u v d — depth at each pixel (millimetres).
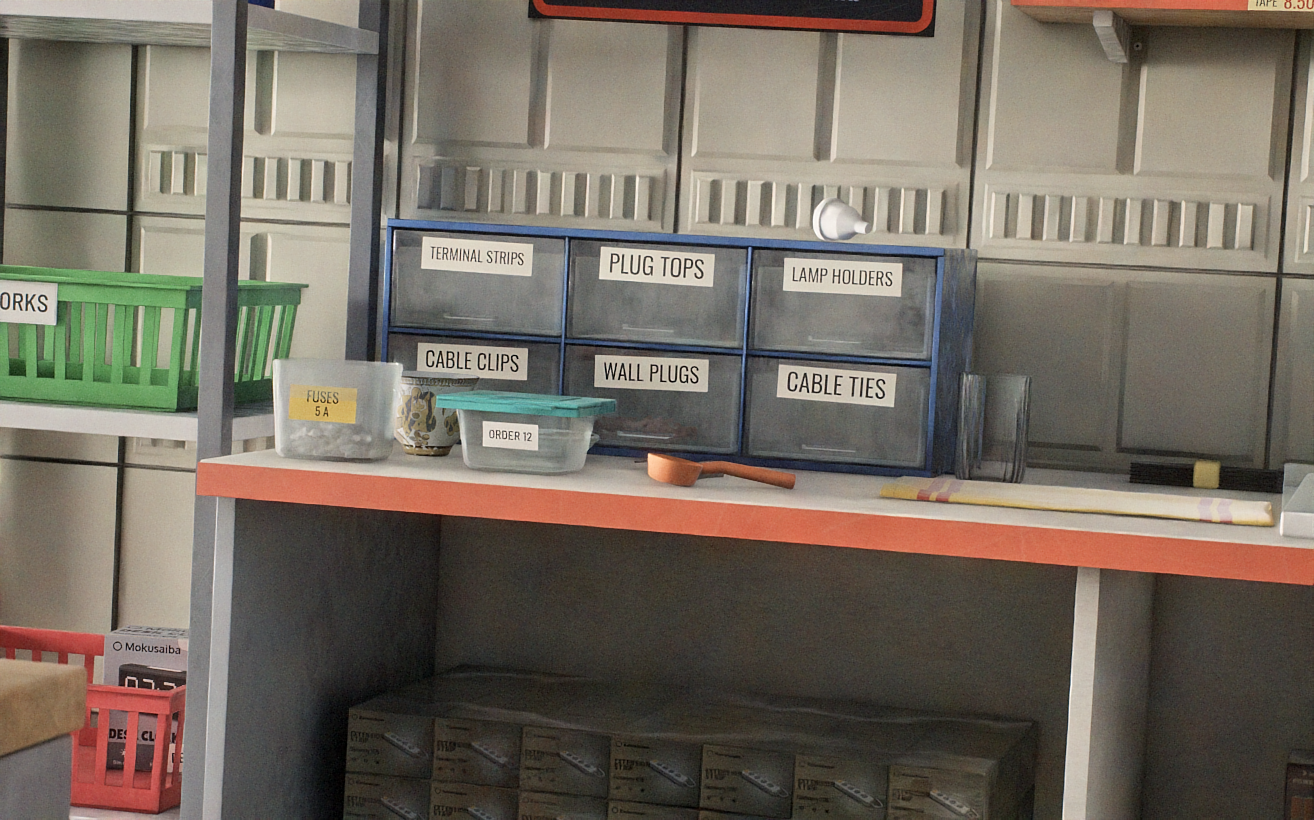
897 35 2763
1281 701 2693
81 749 2917
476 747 2550
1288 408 2689
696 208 2830
